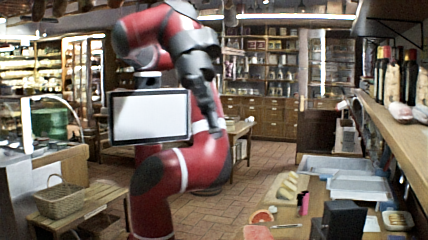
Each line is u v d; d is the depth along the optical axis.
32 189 2.193
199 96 0.647
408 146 0.502
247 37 6.922
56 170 2.445
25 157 2.133
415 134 0.602
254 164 5.254
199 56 0.673
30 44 8.930
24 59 8.771
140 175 0.942
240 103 6.955
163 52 1.111
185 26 0.703
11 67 8.006
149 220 1.006
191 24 0.710
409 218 1.157
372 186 1.437
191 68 0.658
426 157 0.430
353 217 0.807
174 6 0.724
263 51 7.108
